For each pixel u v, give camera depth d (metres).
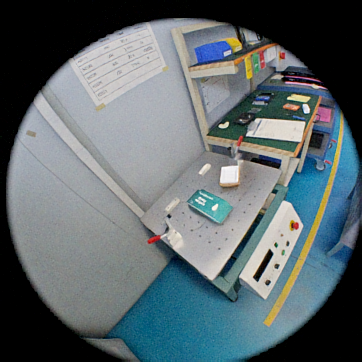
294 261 1.119
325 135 1.543
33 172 0.507
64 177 0.599
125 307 1.223
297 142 0.742
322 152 1.420
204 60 0.725
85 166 0.646
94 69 0.519
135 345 1.062
